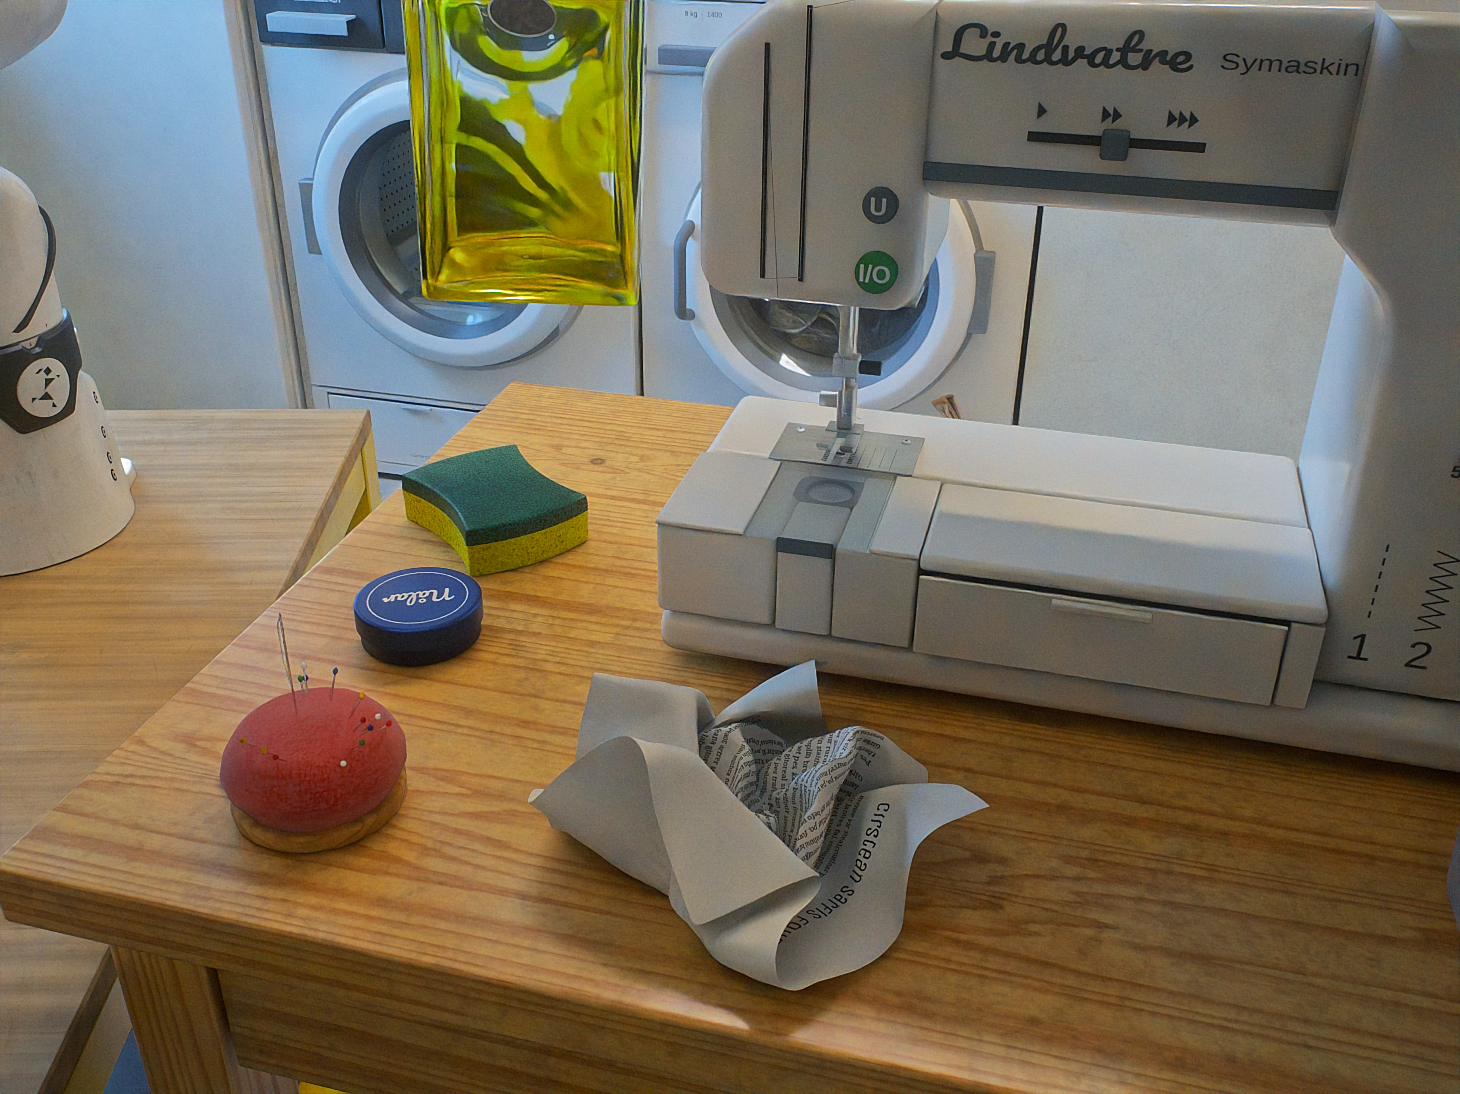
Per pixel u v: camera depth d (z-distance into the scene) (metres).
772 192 0.552
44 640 0.803
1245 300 1.942
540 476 0.747
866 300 0.565
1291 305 1.928
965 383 2.111
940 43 0.515
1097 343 2.025
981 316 2.024
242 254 2.285
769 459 0.656
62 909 0.515
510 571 0.712
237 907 0.499
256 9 2.105
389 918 0.495
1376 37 0.467
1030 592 0.564
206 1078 0.586
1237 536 0.590
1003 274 2.018
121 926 0.511
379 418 2.405
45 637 0.806
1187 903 0.505
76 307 2.424
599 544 0.738
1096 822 0.544
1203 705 0.571
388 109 2.080
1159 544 0.583
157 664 0.782
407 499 0.752
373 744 0.528
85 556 0.889
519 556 0.711
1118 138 0.503
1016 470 0.645
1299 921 0.497
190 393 2.446
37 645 0.798
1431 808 0.553
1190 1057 0.444
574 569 0.714
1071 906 0.503
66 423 0.874
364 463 1.085
